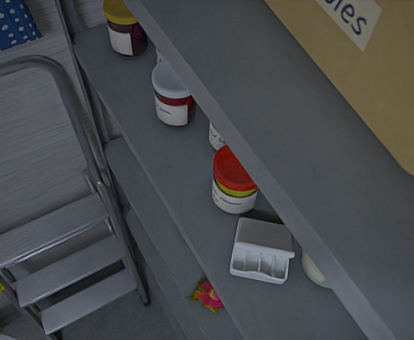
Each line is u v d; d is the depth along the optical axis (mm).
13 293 1384
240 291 632
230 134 345
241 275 633
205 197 707
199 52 369
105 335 1795
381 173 315
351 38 310
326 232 290
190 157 745
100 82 822
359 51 308
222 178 609
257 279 635
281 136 328
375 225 294
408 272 278
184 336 1690
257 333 604
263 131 330
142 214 1106
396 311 265
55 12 876
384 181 311
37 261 1620
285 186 306
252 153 323
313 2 334
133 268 1608
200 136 768
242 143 332
